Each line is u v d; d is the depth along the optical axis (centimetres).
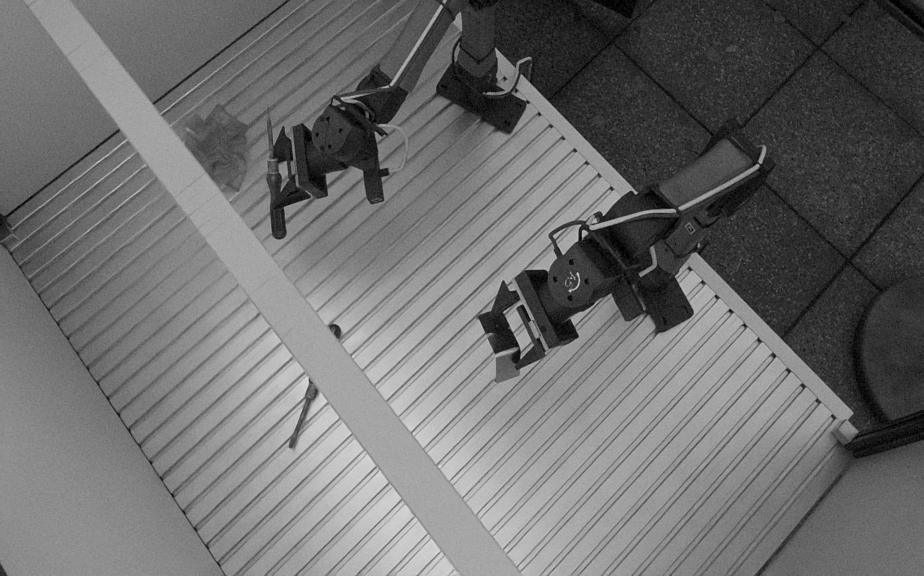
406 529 133.6
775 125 245.3
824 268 229.4
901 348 213.8
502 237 149.9
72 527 86.7
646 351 142.4
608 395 139.8
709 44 255.2
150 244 149.8
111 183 154.1
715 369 141.2
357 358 142.2
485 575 56.1
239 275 63.7
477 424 138.9
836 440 137.0
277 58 163.4
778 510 133.2
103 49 70.9
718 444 136.9
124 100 69.1
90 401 128.9
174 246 149.7
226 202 65.8
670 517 132.9
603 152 242.5
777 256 230.9
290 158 125.0
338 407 60.1
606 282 90.8
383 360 142.1
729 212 109.8
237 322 144.6
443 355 142.3
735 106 247.6
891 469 117.8
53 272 148.0
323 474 135.5
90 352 142.9
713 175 99.6
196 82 161.6
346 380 60.8
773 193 237.6
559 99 248.8
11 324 118.5
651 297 144.7
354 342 143.2
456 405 139.3
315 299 146.0
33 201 152.9
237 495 134.4
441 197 152.7
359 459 137.5
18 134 140.4
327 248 149.3
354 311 145.2
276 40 164.8
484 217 151.3
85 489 98.5
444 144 156.5
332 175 154.4
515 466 135.8
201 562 122.9
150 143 67.7
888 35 256.0
